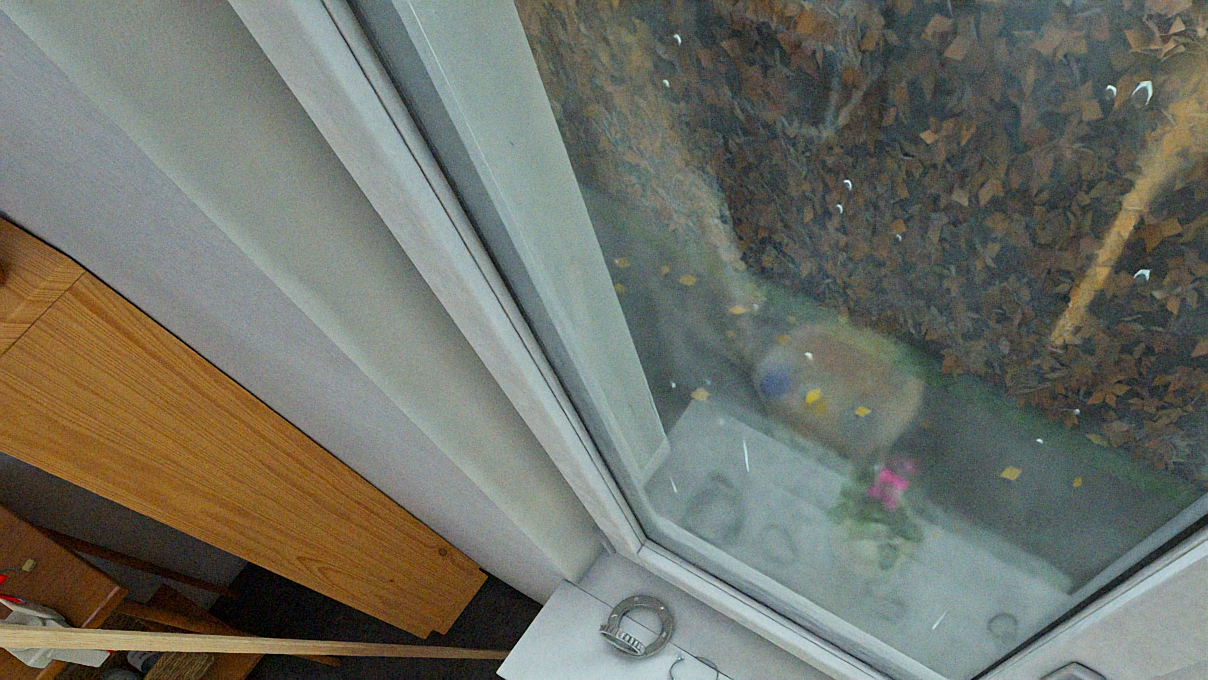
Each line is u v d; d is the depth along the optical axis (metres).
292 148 0.398
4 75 0.356
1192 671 0.407
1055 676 0.460
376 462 1.039
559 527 0.888
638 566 1.026
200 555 1.940
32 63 0.317
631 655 0.976
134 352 0.973
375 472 1.195
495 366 0.553
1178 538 0.319
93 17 0.303
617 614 0.992
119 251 0.637
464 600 2.008
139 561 1.739
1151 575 0.340
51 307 0.871
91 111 0.331
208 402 1.096
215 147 0.366
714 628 0.999
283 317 0.501
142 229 0.500
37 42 0.293
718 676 0.979
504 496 0.750
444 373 0.585
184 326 0.861
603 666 0.990
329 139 0.370
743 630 0.997
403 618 1.803
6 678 1.235
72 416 0.949
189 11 0.329
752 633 0.995
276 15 0.298
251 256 0.408
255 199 0.395
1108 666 0.418
